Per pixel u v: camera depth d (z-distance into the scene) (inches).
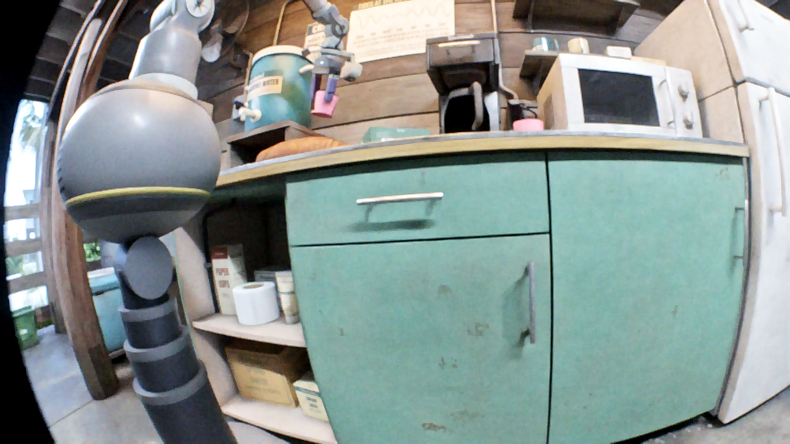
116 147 5.13
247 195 28.53
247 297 27.03
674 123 26.77
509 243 23.15
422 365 23.80
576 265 23.33
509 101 40.79
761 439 18.49
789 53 19.85
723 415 23.68
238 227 37.09
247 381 29.33
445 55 28.93
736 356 23.99
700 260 23.47
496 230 23.07
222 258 28.97
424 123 44.76
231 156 33.07
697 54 27.13
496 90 36.42
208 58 34.56
